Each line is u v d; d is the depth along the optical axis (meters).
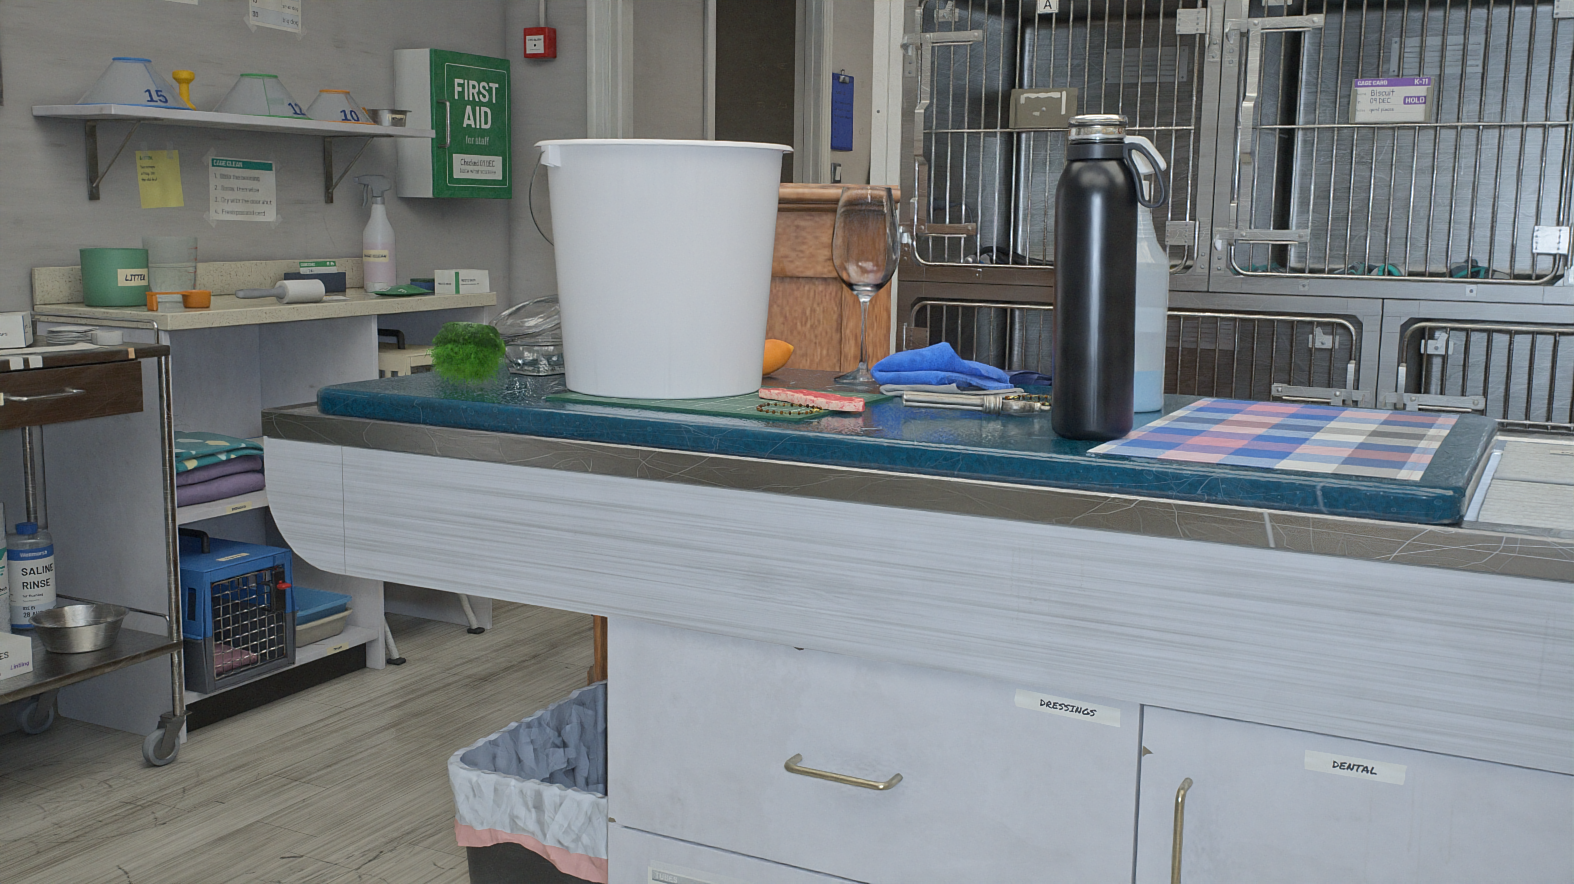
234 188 3.760
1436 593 1.148
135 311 3.152
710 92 5.699
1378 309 2.830
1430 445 1.361
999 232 3.777
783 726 1.442
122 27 3.445
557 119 4.591
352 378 3.714
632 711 1.521
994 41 3.639
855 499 1.361
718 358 1.597
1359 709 1.184
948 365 1.669
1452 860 1.178
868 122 7.001
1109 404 1.352
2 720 3.311
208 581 3.244
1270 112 3.313
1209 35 2.896
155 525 3.205
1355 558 1.170
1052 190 3.806
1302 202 3.536
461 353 1.672
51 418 2.803
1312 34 3.483
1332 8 3.448
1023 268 3.119
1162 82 3.650
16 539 3.143
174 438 3.457
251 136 3.796
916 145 3.149
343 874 2.636
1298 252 3.554
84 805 2.924
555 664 3.849
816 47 6.530
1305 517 1.183
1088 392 1.352
